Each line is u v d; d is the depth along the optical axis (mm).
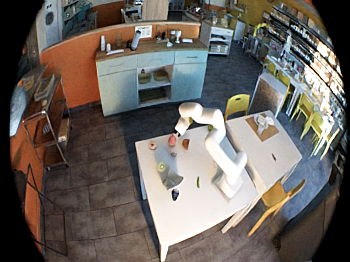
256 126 1586
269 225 1629
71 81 2186
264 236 1538
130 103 2461
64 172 1741
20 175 765
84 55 2069
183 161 1215
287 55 4345
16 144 928
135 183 1870
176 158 1224
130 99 2421
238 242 1511
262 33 5248
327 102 2815
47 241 1076
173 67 2408
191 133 1406
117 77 2122
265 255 1372
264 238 1520
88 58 2133
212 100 3138
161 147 1273
